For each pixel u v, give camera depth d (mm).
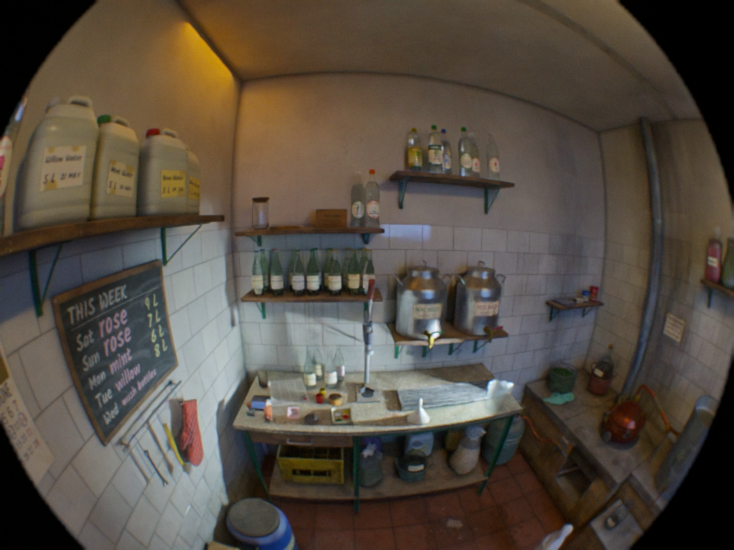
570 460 1297
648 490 434
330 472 1646
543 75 1101
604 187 1713
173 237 992
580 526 795
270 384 1692
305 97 1532
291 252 1727
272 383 1709
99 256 551
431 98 1562
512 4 565
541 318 1905
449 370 1872
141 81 551
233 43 980
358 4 777
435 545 1145
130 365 655
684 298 853
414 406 1458
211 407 1246
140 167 559
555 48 768
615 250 1681
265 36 982
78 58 203
